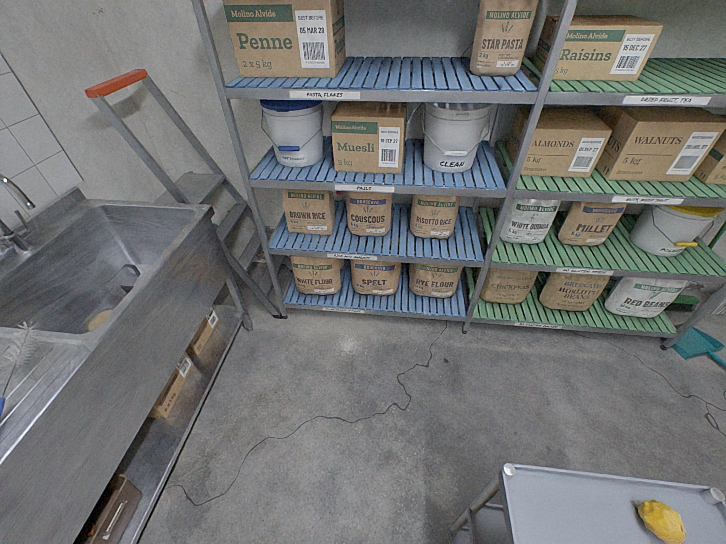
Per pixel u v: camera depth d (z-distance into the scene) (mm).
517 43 1154
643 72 1247
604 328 1886
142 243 1669
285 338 2058
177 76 1715
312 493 1459
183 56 1647
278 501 1440
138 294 1112
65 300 1408
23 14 1281
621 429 1630
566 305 1910
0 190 1242
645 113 1298
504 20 1117
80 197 1542
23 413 828
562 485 733
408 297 2287
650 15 1345
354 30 1494
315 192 1692
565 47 1129
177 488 1482
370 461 1547
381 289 2010
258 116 1808
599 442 1589
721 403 1715
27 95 1310
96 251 1541
